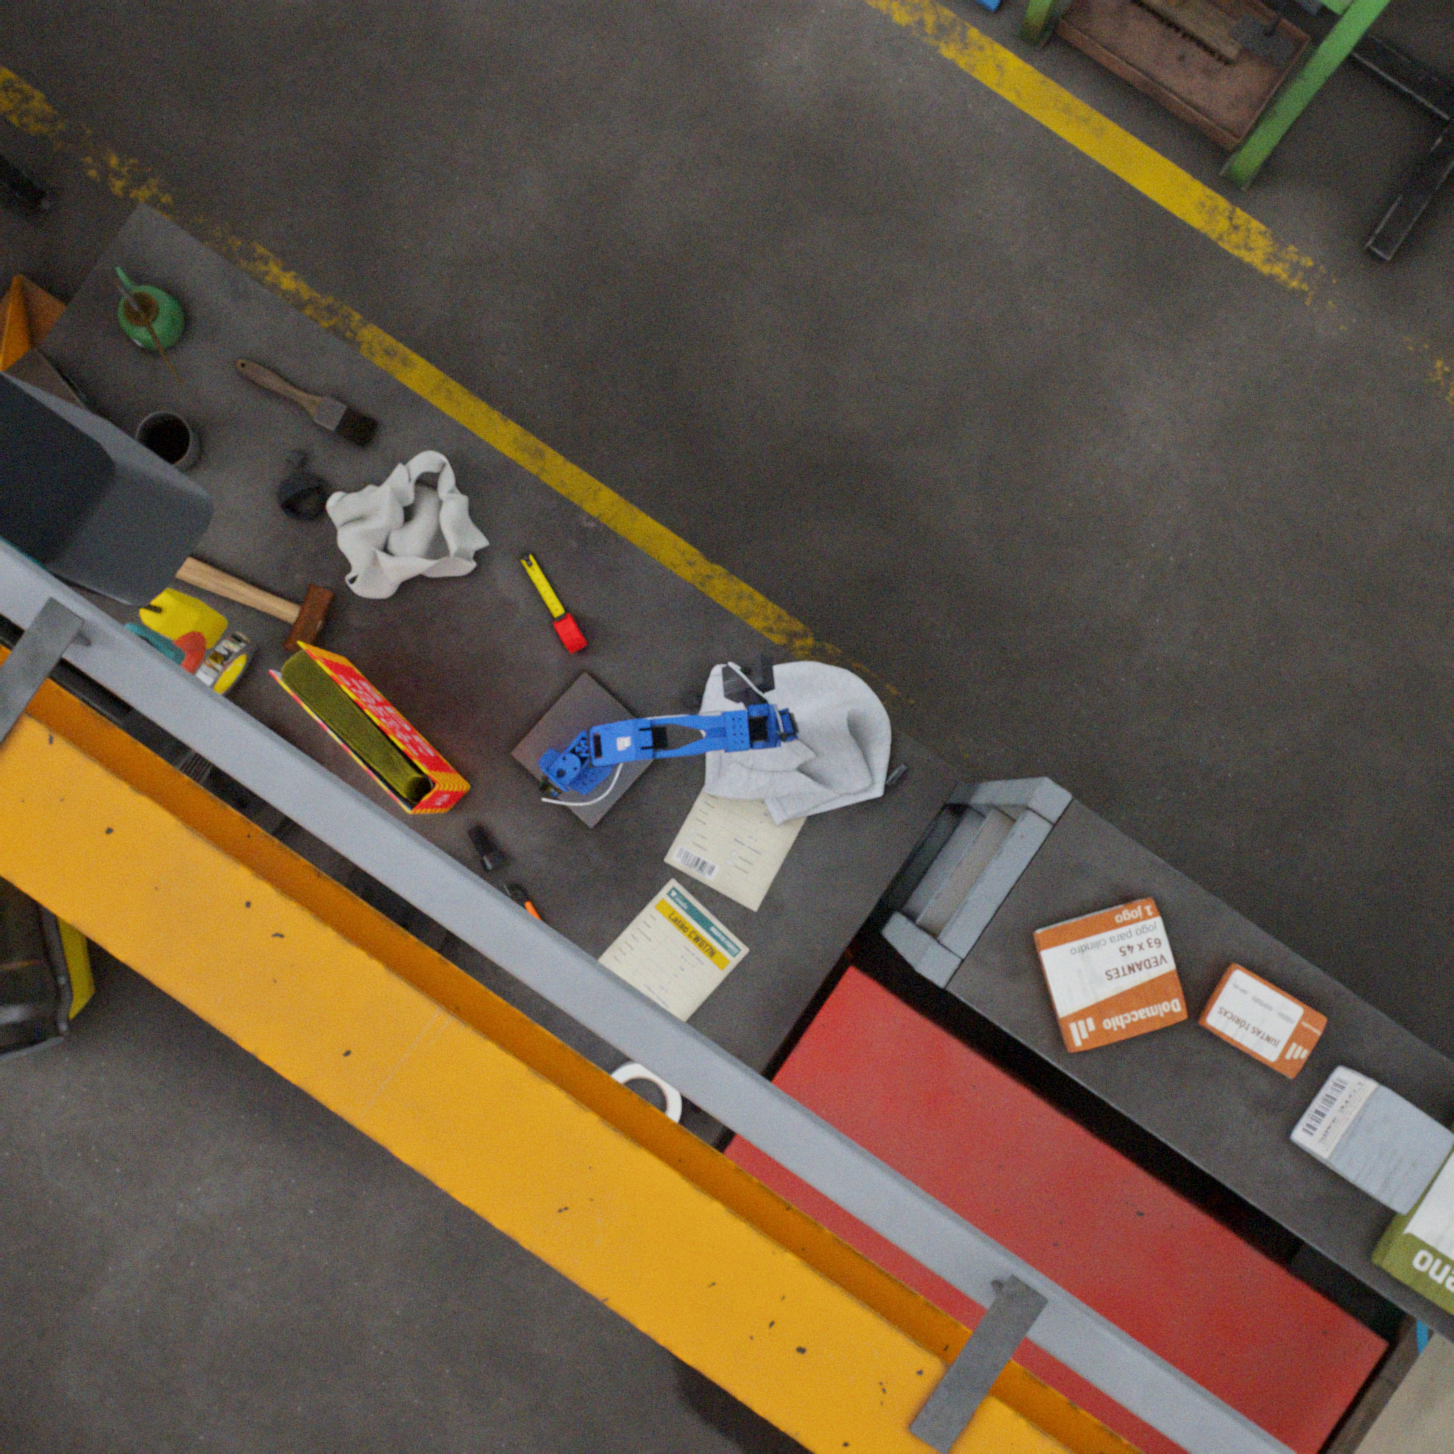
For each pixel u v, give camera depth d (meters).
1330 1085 2.379
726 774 3.012
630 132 3.975
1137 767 3.919
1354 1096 2.285
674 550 3.942
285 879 1.329
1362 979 3.900
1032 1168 2.983
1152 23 3.940
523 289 3.965
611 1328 3.884
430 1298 3.889
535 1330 3.885
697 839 3.040
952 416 3.949
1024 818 2.420
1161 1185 2.981
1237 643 3.927
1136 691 3.925
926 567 3.937
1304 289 3.953
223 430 3.071
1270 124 3.630
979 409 3.949
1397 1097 2.241
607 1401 3.879
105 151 3.982
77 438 1.551
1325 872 3.908
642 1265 1.167
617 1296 1.166
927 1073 2.989
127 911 1.177
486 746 3.049
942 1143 2.985
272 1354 3.887
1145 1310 2.973
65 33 3.992
